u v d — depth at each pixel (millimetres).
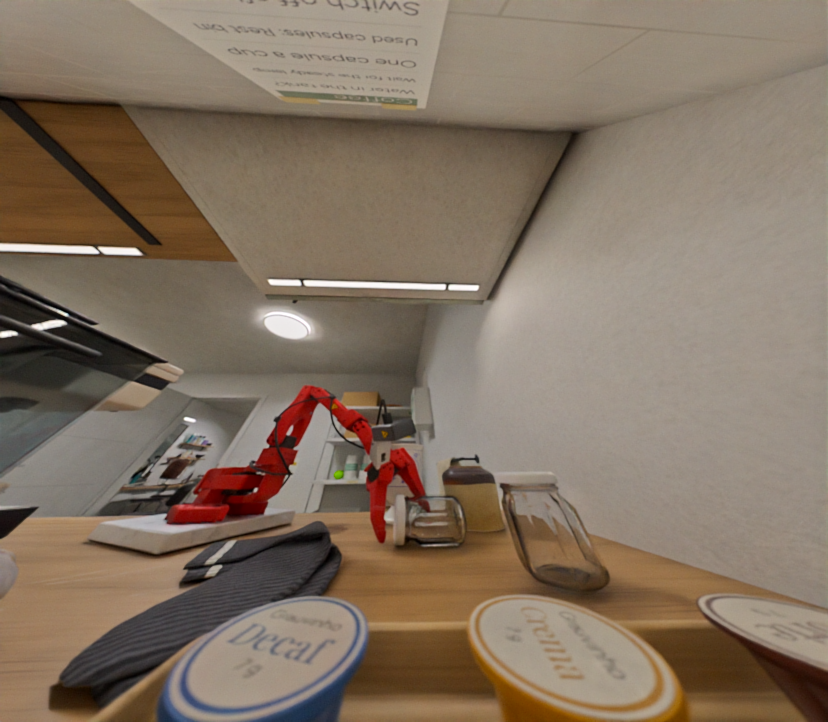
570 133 258
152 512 2379
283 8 88
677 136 168
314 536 165
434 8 84
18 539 229
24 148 267
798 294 115
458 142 265
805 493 112
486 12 86
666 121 175
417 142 264
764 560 124
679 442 162
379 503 219
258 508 270
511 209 333
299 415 347
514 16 88
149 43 119
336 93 172
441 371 1082
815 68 112
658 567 149
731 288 138
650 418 181
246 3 86
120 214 333
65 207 326
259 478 289
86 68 153
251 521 246
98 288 1477
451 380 871
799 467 114
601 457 224
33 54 137
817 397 109
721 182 144
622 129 210
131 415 1820
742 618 57
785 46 97
